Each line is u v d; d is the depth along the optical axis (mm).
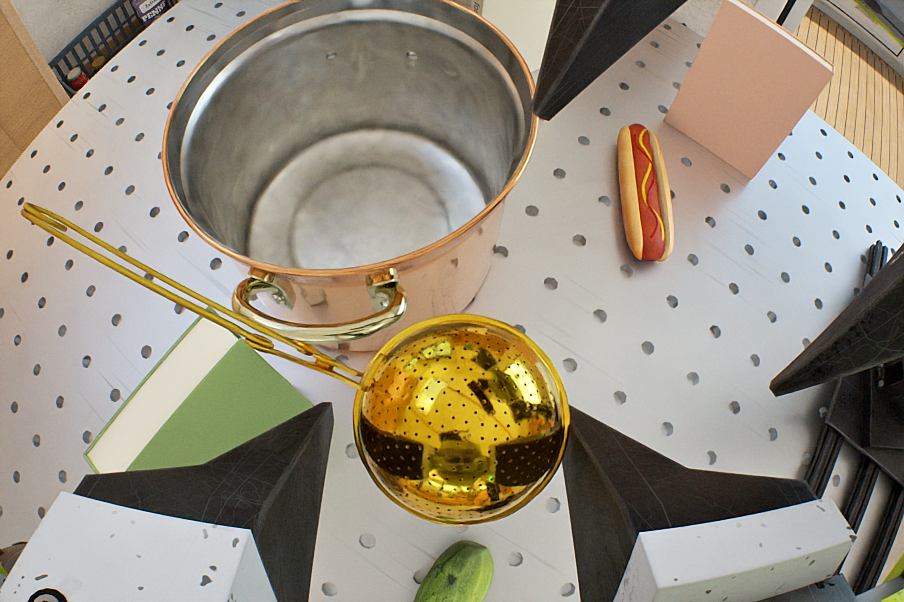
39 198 482
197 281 454
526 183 504
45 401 402
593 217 494
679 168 522
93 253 113
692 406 432
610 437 109
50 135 516
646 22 108
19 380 406
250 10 591
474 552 347
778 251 493
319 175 496
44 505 364
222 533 67
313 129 482
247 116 400
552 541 389
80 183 490
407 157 507
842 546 61
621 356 446
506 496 104
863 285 458
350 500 395
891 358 71
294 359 112
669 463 94
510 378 104
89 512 65
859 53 2022
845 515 385
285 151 479
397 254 467
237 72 357
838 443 400
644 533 70
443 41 379
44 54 1421
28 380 407
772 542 64
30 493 366
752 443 421
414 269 311
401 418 102
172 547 63
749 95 441
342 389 427
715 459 417
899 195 543
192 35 575
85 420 400
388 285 298
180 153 318
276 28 360
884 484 402
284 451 99
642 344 462
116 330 433
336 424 416
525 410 103
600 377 439
